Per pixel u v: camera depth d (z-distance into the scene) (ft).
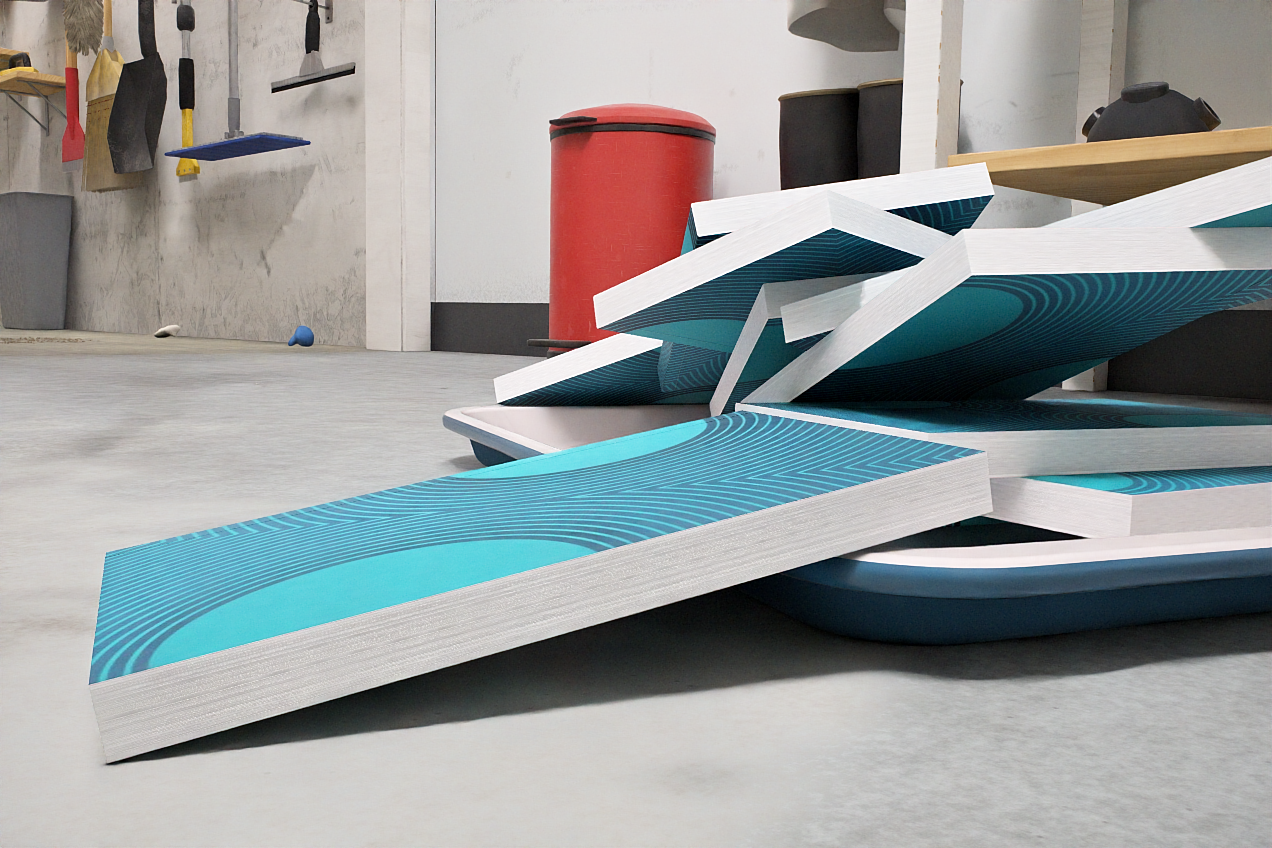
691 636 1.010
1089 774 0.718
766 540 0.867
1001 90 4.980
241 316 9.831
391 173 7.694
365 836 0.616
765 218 1.485
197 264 10.347
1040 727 0.799
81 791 0.667
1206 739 0.782
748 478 0.972
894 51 5.331
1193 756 0.751
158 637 0.773
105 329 11.871
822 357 1.521
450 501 1.065
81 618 1.033
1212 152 3.136
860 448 1.022
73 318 12.457
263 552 0.976
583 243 5.485
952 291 1.222
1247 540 0.986
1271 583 1.086
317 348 7.988
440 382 4.483
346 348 8.089
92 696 0.698
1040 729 0.795
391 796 0.667
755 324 1.668
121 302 11.553
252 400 3.466
